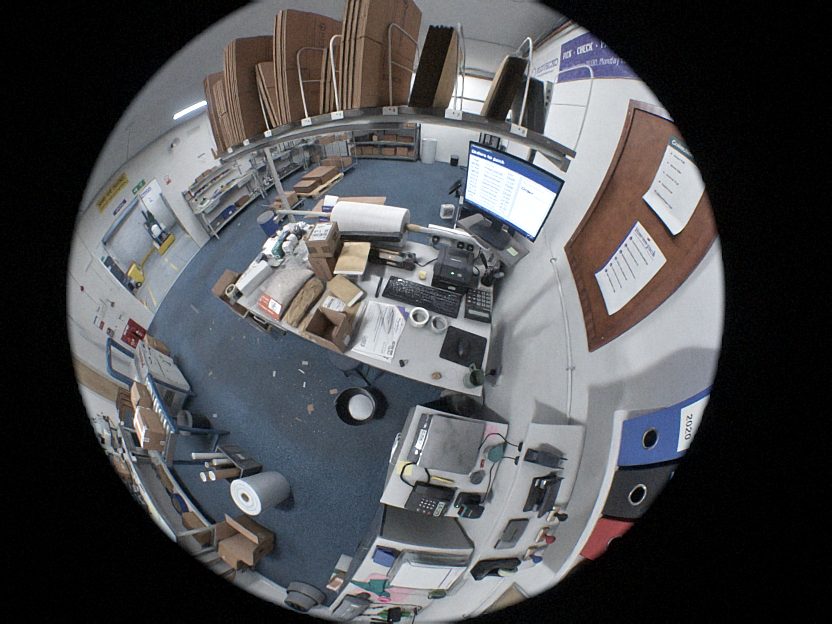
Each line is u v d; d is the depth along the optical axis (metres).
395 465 0.722
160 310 2.110
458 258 1.035
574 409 0.429
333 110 0.460
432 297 1.073
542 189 0.551
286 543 0.570
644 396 0.153
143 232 3.139
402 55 0.314
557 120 0.654
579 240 0.623
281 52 0.186
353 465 1.229
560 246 0.814
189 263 2.850
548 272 0.925
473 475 0.631
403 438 0.968
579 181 0.590
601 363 0.382
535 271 1.105
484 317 0.975
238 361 1.720
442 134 4.231
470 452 0.694
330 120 0.494
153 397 0.639
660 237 0.154
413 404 1.547
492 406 1.151
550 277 0.894
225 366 1.668
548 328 0.811
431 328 0.978
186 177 1.986
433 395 1.586
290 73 0.286
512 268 1.579
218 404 1.395
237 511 0.665
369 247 1.100
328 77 0.338
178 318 2.018
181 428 0.664
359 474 1.181
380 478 1.164
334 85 0.357
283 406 1.497
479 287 1.097
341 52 0.201
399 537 0.441
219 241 3.148
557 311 0.762
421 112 0.402
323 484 1.096
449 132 4.110
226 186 2.963
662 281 0.160
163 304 2.199
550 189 0.521
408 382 1.663
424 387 1.631
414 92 0.328
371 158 5.218
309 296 1.044
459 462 0.670
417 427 0.822
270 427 1.359
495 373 1.269
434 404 1.539
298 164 5.288
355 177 4.236
